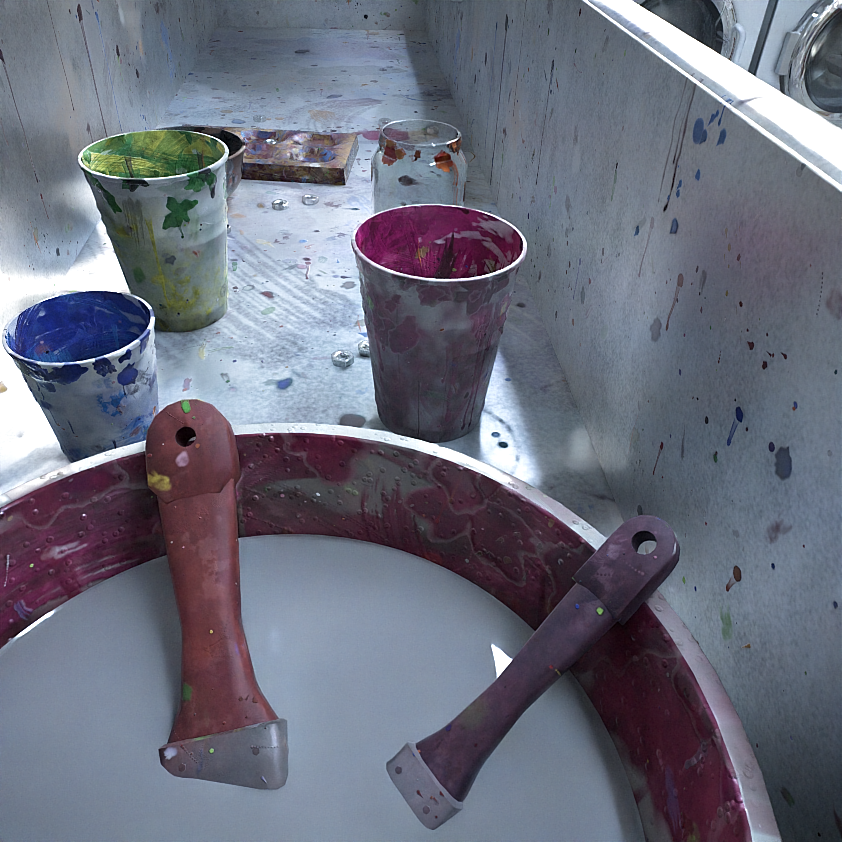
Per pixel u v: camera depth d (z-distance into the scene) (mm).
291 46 1216
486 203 734
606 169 414
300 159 788
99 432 392
